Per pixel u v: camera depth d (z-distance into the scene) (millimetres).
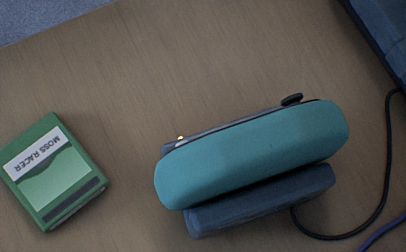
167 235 566
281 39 613
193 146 475
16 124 590
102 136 588
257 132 471
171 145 555
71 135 574
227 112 594
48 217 554
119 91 599
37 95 598
